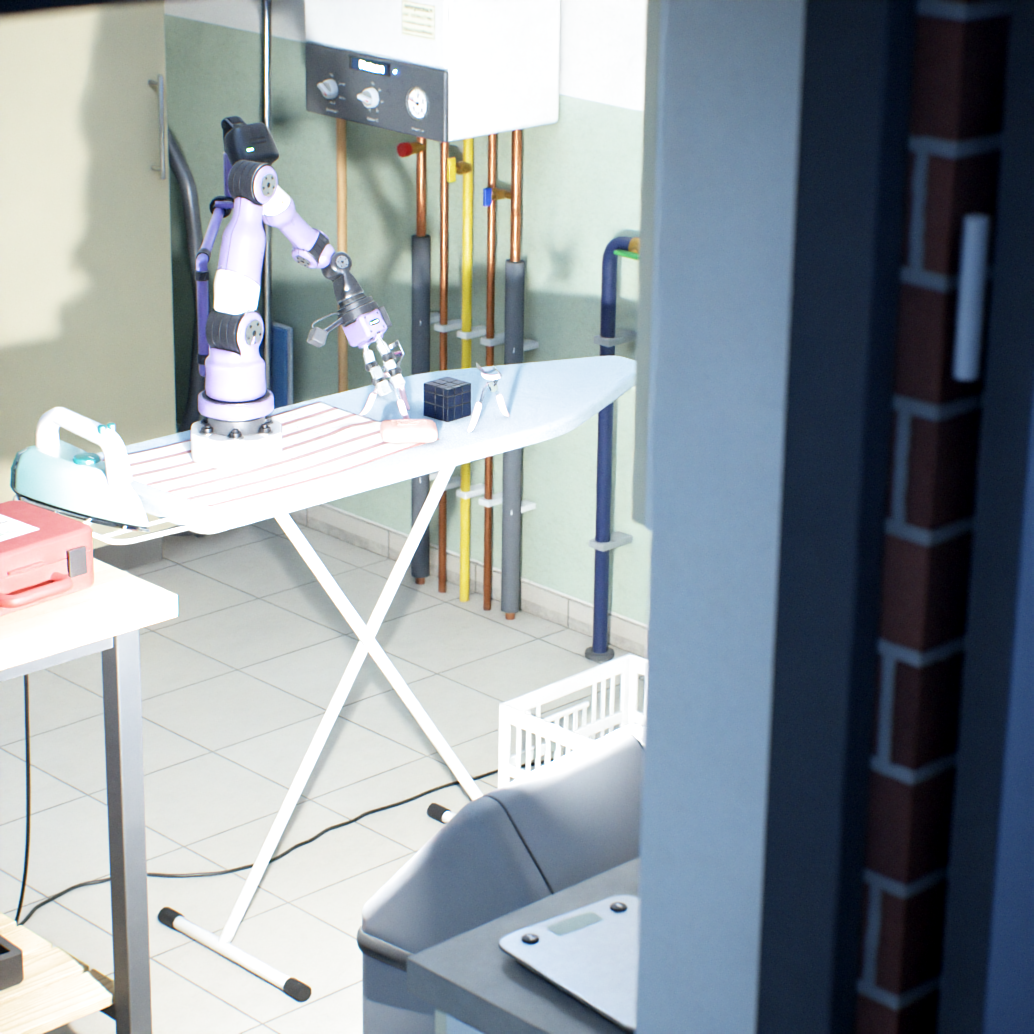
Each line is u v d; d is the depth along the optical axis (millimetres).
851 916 1849
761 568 1855
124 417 6209
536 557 6142
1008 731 1733
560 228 5855
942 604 1772
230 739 5510
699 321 1846
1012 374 1669
